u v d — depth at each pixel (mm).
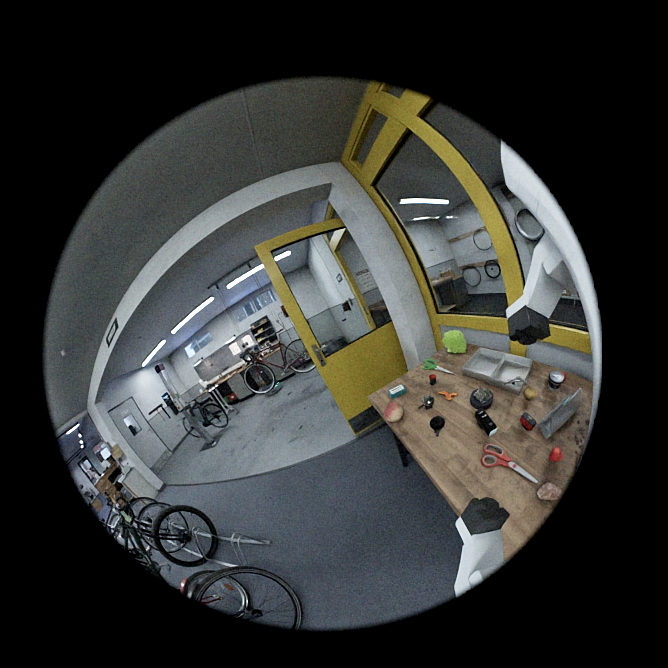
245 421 3037
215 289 2692
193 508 640
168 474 1780
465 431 329
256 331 4625
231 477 1502
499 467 160
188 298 2232
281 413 2728
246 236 1701
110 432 838
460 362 606
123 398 1890
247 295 4350
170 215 456
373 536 517
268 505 1005
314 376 3702
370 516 673
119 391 1820
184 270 869
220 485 1378
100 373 670
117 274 416
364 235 889
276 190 690
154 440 2358
